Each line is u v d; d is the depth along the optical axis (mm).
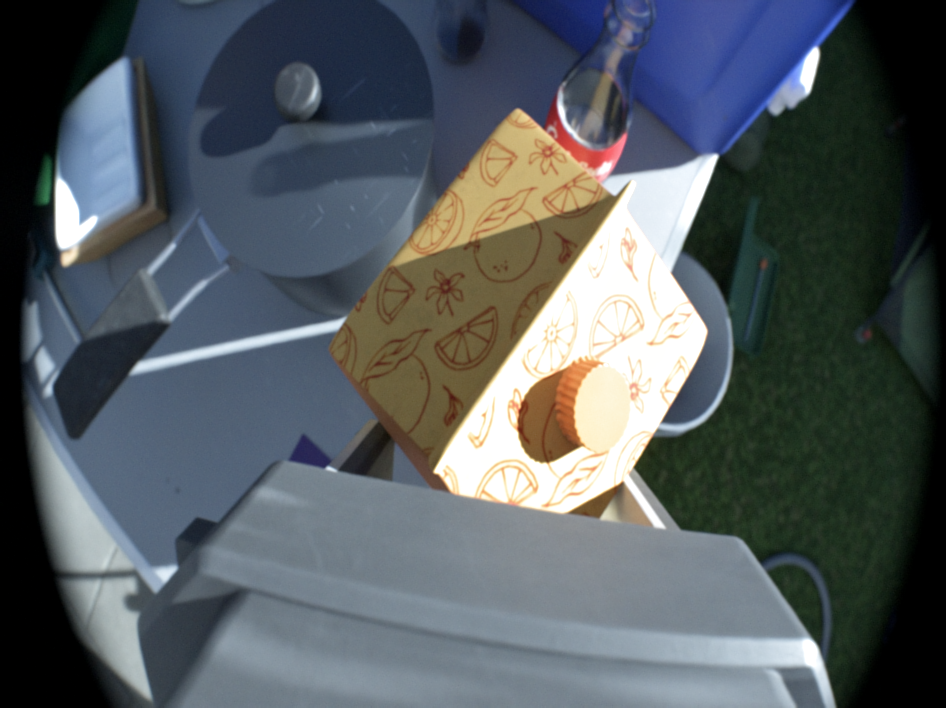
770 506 1019
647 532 71
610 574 61
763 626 54
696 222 1115
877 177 1194
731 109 302
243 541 54
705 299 844
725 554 68
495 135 134
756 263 1107
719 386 792
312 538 58
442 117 353
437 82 357
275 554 54
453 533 64
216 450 304
